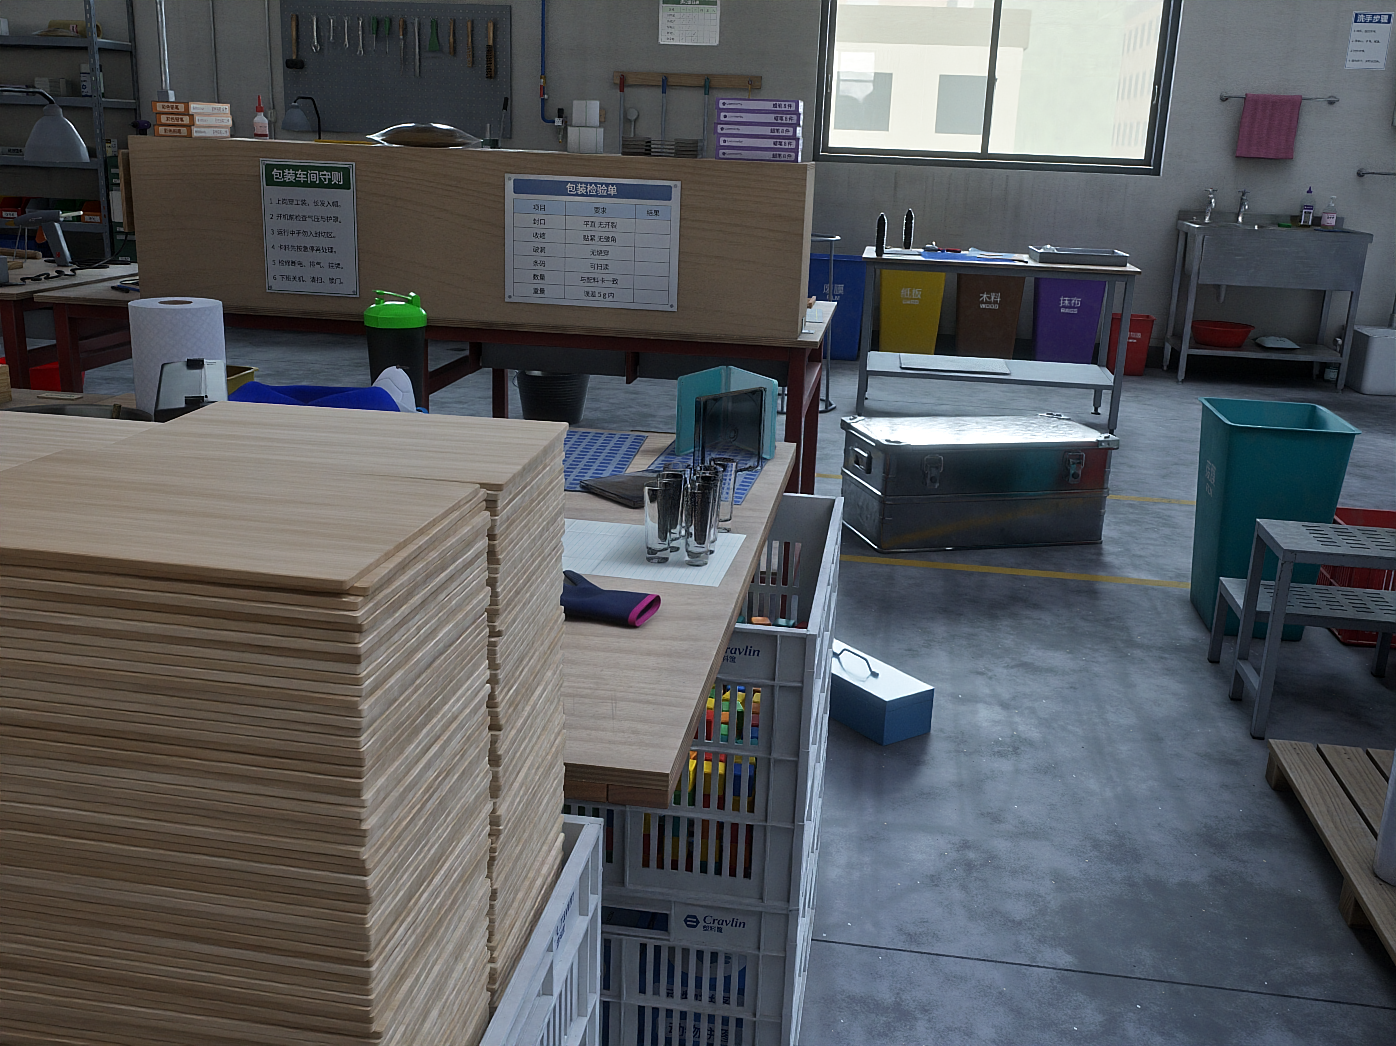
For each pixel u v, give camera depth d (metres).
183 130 3.280
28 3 8.365
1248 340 7.786
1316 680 3.302
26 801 0.669
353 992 0.666
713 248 3.127
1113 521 4.640
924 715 2.902
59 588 0.631
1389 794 2.227
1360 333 7.408
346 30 8.056
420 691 0.694
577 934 1.023
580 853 1.018
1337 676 3.333
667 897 1.604
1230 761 2.843
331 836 0.643
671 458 2.077
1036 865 2.402
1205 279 7.247
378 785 0.648
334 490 0.749
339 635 0.613
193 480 0.758
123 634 0.634
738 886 1.596
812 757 1.717
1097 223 7.773
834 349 7.769
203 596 0.621
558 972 0.976
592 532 1.688
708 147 7.985
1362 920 2.238
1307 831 2.561
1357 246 7.090
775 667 1.514
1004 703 3.093
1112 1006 2.016
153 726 0.642
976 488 4.198
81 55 8.404
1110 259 5.931
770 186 3.070
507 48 7.985
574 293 3.202
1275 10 7.340
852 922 2.205
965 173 7.807
